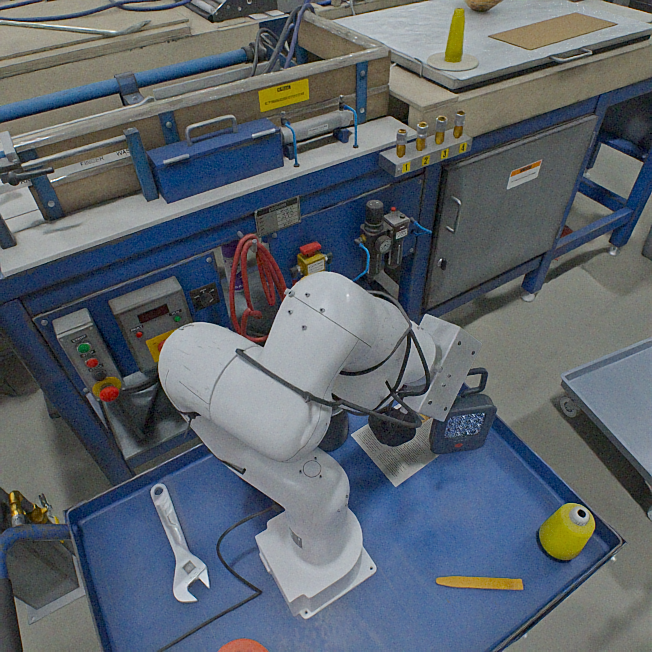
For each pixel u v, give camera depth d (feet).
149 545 2.576
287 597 2.160
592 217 8.207
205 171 3.259
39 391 6.053
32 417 5.790
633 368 5.386
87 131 2.975
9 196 3.410
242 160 3.352
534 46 4.287
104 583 2.450
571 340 6.357
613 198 7.146
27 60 5.273
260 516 2.669
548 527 2.391
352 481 2.792
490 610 2.315
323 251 4.114
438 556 2.496
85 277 3.148
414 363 2.005
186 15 6.541
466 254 5.161
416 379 2.105
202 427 1.733
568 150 4.976
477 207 4.758
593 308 6.742
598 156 9.613
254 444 1.325
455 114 3.777
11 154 2.710
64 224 3.144
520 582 2.384
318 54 4.514
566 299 6.879
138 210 3.224
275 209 3.584
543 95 4.351
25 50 5.398
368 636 2.259
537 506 2.655
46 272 2.972
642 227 7.981
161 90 4.441
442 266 4.983
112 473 4.436
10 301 2.966
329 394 1.370
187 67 4.751
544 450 5.296
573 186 5.457
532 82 4.175
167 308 3.408
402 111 4.230
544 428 5.481
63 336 3.083
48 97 4.310
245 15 6.383
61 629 4.239
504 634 2.243
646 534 4.641
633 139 6.947
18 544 3.653
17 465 5.358
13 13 6.579
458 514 2.641
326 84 3.628
